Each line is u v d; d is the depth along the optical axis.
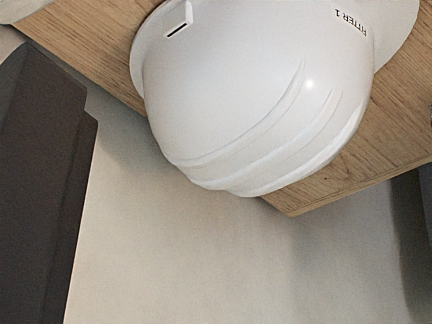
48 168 0.063
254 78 0.914
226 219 1.232
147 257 1.086
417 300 1.570
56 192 0.062
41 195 0.061
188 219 1.170
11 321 0.051
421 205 1.715
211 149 0.957
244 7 0.931
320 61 0.916
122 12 0.993
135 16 0.997
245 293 1.207
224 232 1.218
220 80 0.924
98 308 0.997
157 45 0.990
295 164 0.969
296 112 0.920
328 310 1.345
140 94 1.085
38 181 0.061
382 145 1.173
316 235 1.392
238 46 0.920
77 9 0.989
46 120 0.067
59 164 0.064
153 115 0.997
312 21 0.922
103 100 1.125
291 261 1.316
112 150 1.105
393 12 0.982
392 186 1.649
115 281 1.031
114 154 1.106
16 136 0.063
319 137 0.943
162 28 0.988
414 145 1.174
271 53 0.912
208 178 0.998
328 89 0.921
